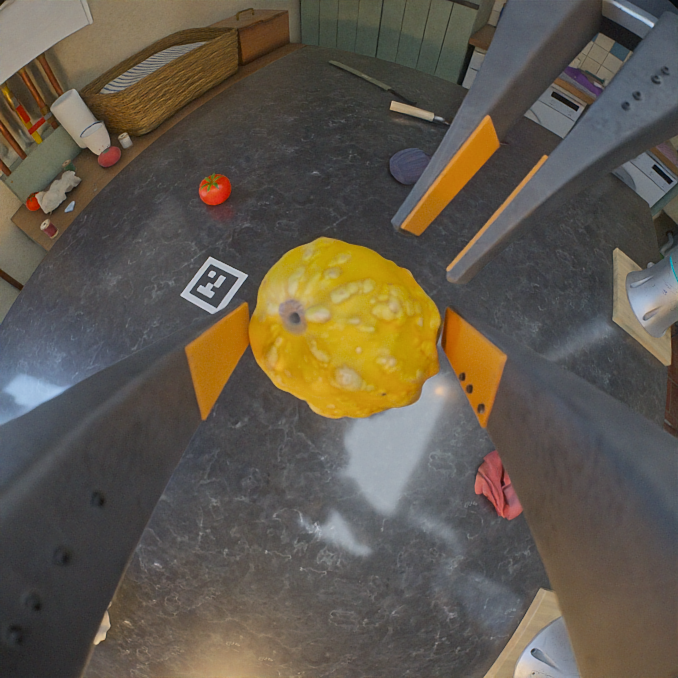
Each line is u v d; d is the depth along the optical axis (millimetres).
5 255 593
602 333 443
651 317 413
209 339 76
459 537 335
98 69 539
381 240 473
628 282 459
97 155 626
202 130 567
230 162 526
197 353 69
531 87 64
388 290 83
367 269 84
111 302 420
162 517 326
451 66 1061
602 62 852
